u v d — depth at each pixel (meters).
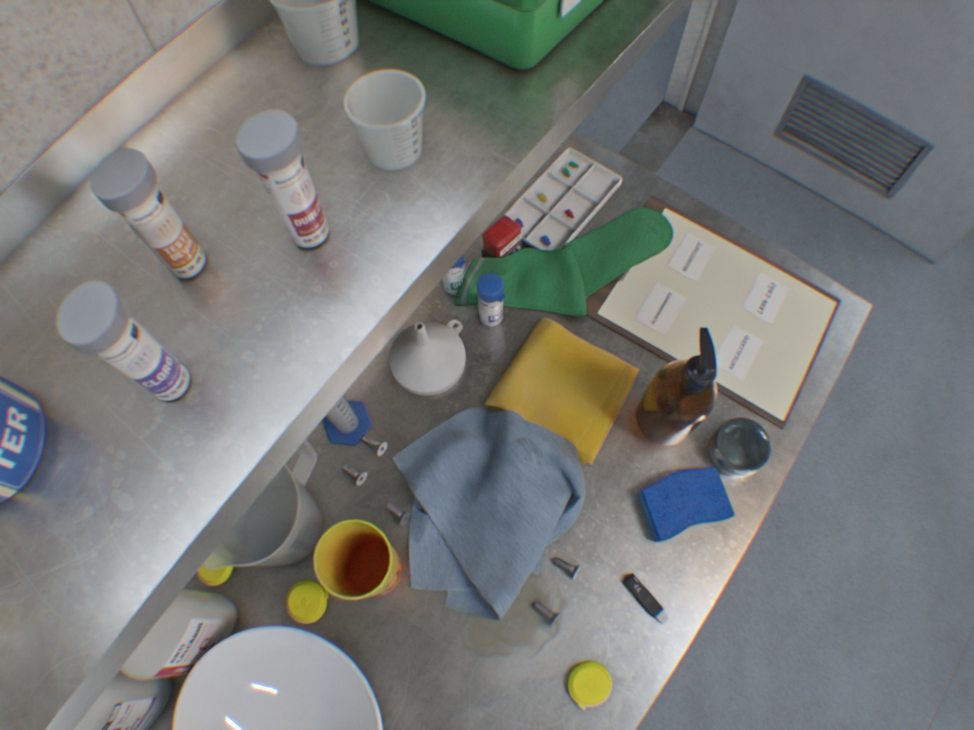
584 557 0.753
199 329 0.358
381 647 0.714
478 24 0.413
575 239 0.919
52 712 0.277
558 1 0.399
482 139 0.409
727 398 0.828
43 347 0.354
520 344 0.857
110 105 0.386
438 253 0.376
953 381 1.795
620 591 0.738
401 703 0.691
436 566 0.745
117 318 0.264
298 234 0.362
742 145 2.077
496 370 0.843
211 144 0.410
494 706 0.690
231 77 0.435
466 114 0.417
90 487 0.323
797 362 0.843
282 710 0.674
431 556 0.750
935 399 1.773
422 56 0.439
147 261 0.376
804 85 1.741
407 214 0.386
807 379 0.837
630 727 0.680
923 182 1.738
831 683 1.485
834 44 1.576
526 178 0.426
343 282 0.369
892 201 1.868
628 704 0.689
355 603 0.733
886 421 1.749
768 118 1.921
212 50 0.432
